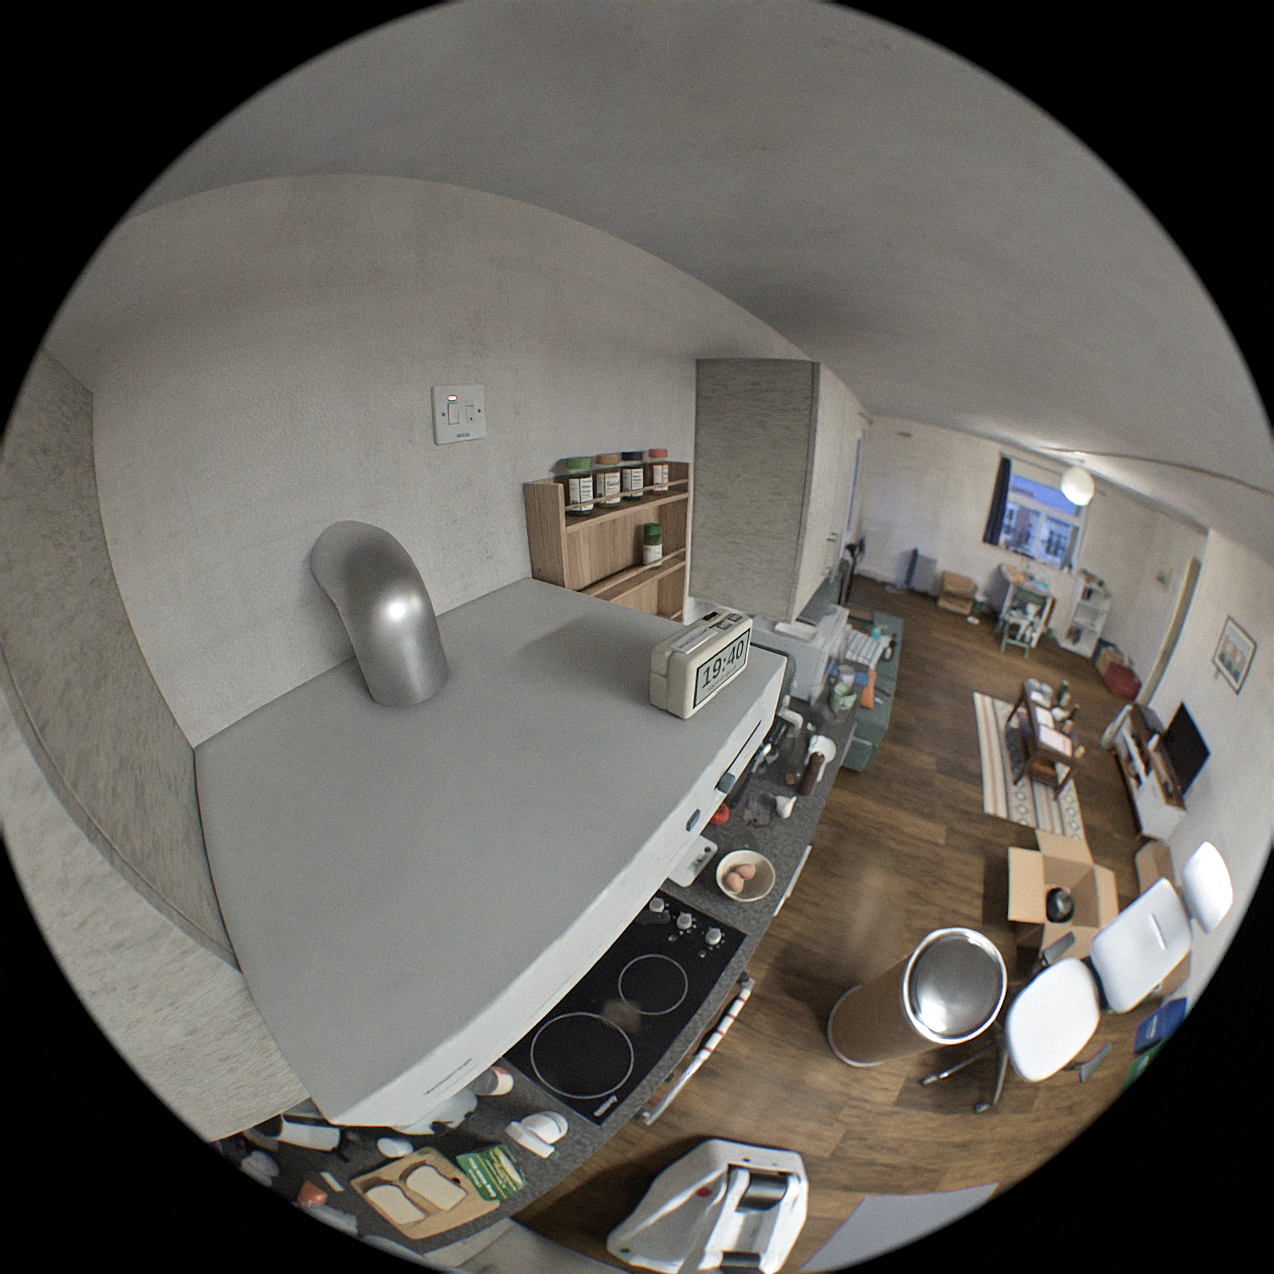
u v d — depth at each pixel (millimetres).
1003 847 1593
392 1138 228
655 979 699
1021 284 312
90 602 108
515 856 249
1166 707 1345
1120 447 897
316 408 328
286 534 352
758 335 1166
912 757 2373
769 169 279
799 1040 1003
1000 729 2478
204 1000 76
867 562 5342
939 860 1653
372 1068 99
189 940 86
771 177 299
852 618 3245
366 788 287
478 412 507
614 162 291
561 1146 326
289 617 382
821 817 2049
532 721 375
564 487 705
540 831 269
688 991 670
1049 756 1742
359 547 343
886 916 1449
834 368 1847
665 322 770
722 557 1133
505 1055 509
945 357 1016
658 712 388
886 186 237
